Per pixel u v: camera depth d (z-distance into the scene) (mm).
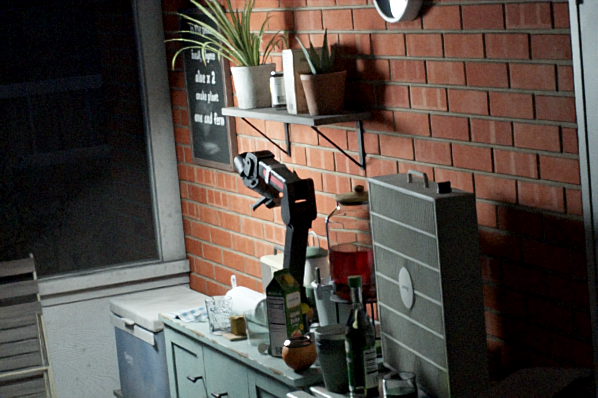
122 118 6827
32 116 8264
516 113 3899
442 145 4263
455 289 3757
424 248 3834
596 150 3613
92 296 6150
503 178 3998
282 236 5365
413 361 4016
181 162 6212
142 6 6140
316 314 4897
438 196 3748
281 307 4383
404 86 4418
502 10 3896
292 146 5187
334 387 4079
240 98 5092
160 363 5628
